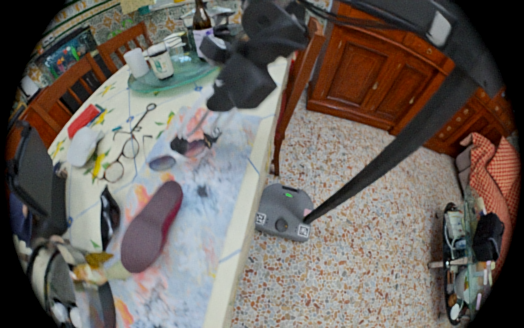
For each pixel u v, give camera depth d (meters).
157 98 0.470
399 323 0.636
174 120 0.412
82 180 0.306
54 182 0.245
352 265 0.880
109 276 0.162
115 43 0.577
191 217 0.286
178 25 1.290
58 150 0.353
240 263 0.276
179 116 0.420
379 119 1.426
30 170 0.136
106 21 1.013
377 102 1.290
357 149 1.358
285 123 0.720
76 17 0.626
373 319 0.684
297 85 0.542
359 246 0.941
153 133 0.390
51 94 0.339
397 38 0.761
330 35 0.941
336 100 1.401
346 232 0.990
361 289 0.798
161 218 0.230
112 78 0.583
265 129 0.406
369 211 1.067
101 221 0.223
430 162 1.349
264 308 0.756
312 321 0.713
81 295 0.122
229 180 0.328
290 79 0.874
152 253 0.196
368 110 1.394
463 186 1.095
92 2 0.686
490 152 0.761
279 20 0.124
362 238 0.968
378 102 1.286
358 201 1.106
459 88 0.115
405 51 0.807
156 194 0.243
